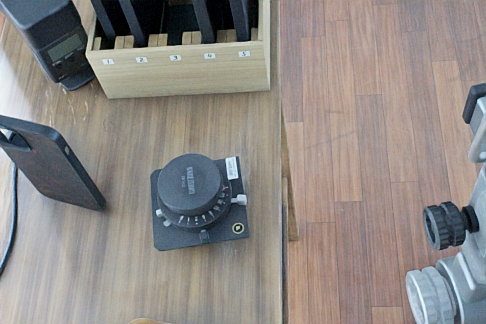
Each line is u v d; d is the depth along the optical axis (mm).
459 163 1626
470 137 1658
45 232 754
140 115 818
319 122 1727
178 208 658
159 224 706
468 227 251
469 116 473
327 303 1492
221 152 780
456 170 1618
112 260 728
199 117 807
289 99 1773
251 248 717
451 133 1669
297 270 1538
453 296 314
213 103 815
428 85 1746
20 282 727
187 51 752
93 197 721
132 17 732
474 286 291
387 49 1818
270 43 851
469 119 476
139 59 765
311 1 1932
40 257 739
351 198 1612
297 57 1838
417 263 1515
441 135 1669
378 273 1513
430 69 1770
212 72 785
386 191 1611
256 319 678
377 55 1812
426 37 1823
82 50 815
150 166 781
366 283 1505
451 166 1624
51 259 736
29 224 761
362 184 1627
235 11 710
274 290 691
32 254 742
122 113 823
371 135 1691
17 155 684
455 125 1679
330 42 1851
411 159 1646
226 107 810
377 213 1585
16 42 900
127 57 763
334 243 1560
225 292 696
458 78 1747
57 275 726
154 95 827
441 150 1649
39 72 870
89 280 719
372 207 1594
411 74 1769
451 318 311
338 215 1594
